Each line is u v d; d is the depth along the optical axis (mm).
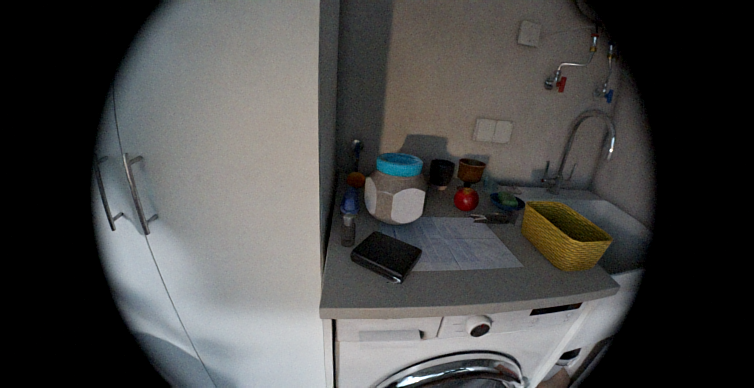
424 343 514
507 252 556
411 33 782
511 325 513
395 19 761
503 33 797
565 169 1031
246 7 344
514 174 1020
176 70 368
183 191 454
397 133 912
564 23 787
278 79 392
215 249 512
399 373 540
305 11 355
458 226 649
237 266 534
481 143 953
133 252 501
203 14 340
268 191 468
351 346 498
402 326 478
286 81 394
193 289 554
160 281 539
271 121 418
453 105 887
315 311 606
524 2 756
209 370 698
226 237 502
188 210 470
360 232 590
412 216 596
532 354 588
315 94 406
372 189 594
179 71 369
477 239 598
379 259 465
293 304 591
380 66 817
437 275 475
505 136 933
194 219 479
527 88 879
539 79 868
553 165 1018
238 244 511
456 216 700
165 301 566
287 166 452
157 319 593
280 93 401
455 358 526
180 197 458
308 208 489
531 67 849
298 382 740
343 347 498
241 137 424
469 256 535
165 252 506
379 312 397
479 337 525
